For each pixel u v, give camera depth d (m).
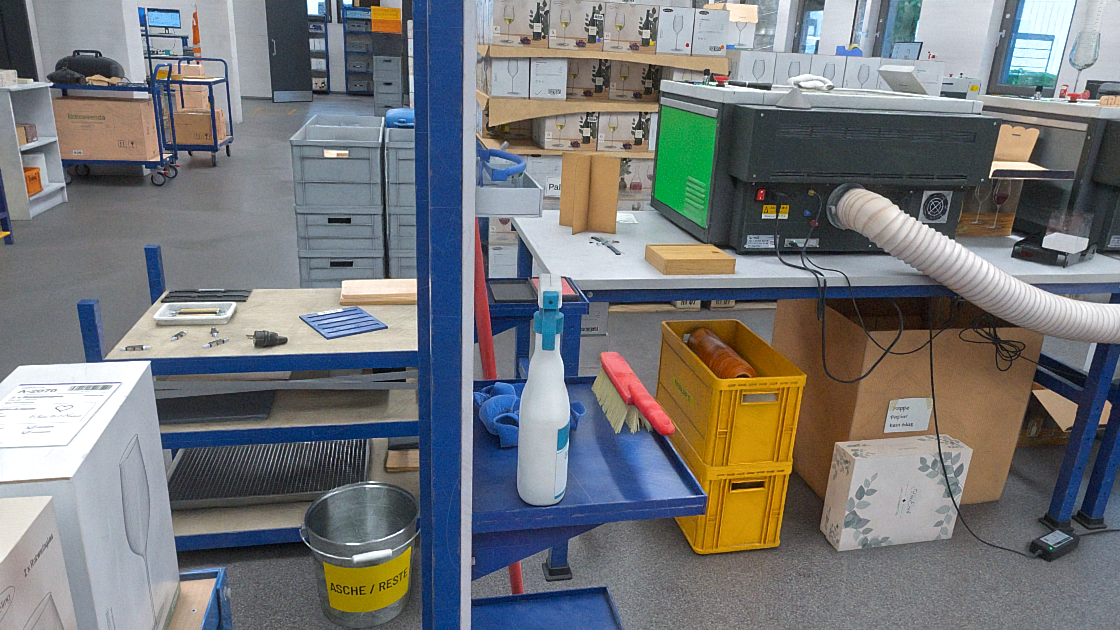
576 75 3.983
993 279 1.936
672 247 2.004
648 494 0.922
